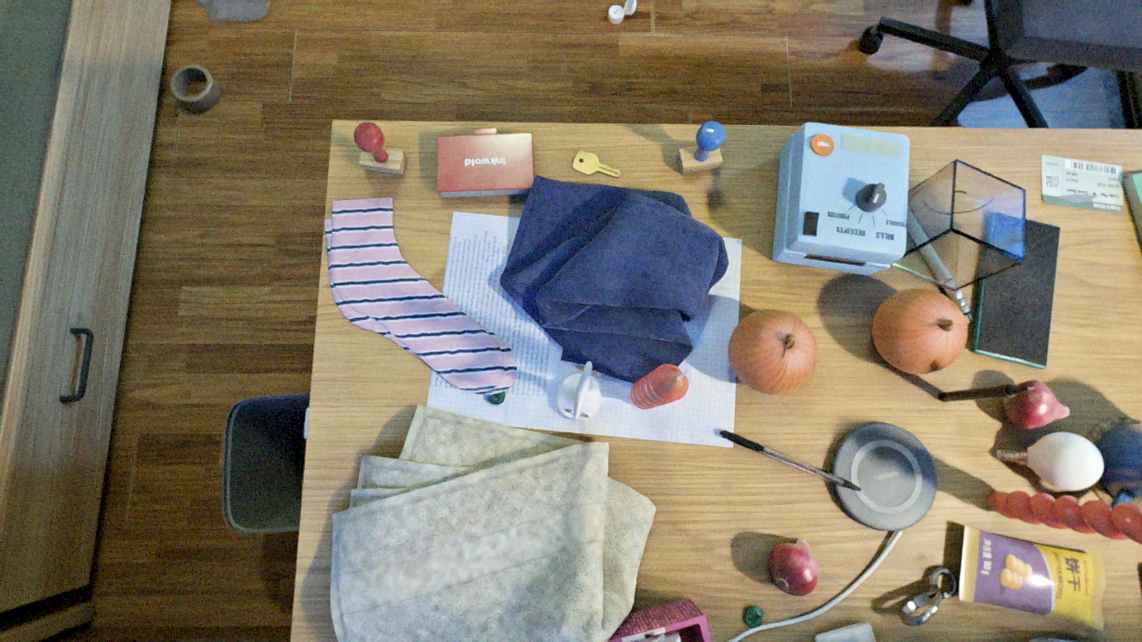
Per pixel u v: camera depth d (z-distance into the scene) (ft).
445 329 1.954
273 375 4.366
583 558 1.669
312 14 4.914
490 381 1.923
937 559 1.872
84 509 3.940
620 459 1.906
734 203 2.075
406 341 1.947
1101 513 1.508
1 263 3.329
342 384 1.930
